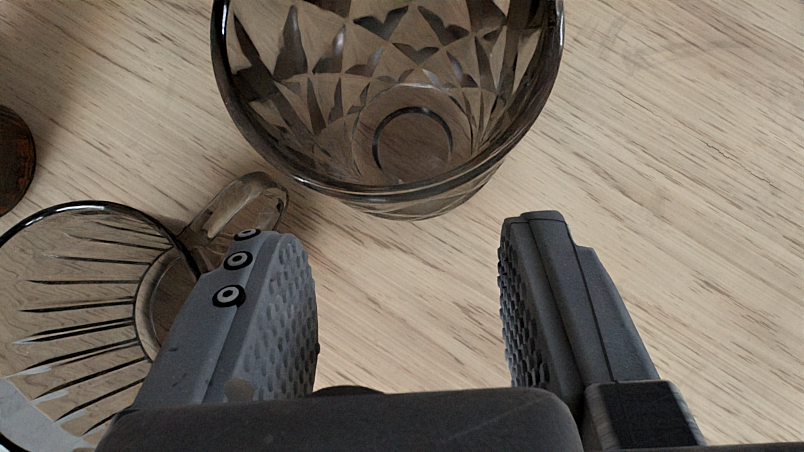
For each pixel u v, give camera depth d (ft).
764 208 0.755
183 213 0.809
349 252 0.787
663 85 0.781
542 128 0.786
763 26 0.780
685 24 0.787
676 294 0.752
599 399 0.203
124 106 0.831
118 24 0.845
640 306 0.753
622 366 0.218
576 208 0.772
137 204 0.815
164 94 0.829
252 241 0.319
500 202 0.780
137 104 0.830
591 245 0.766
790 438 0.725
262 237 0.324
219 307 0.271
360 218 0.791
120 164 0.822
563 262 0.276
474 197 0.783
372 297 0.779
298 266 0.356
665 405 0.197
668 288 0.753
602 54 0.791
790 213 0.753
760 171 0.761
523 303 0.286
